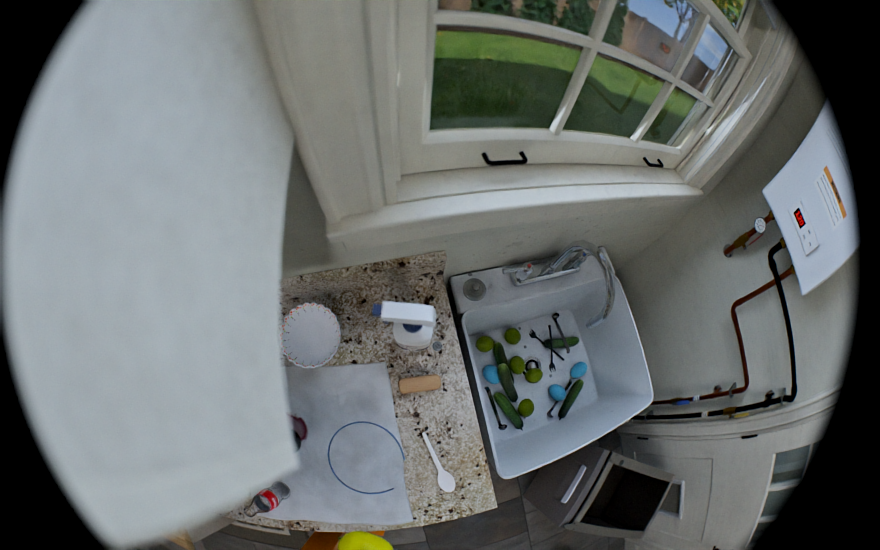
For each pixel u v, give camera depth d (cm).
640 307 114.5
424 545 95.7
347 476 47.4
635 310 118.4
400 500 45.5
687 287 82.4
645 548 57.8
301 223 42.1
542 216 54.1
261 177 16.1
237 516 36.2
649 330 107.9
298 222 41.7
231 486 6.1
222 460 6.4
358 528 40.9
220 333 9.4
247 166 13.9
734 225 53.9
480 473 49.3
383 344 62.2
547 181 47.1
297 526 38.8
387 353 61.3
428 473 49.1
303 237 45.8
